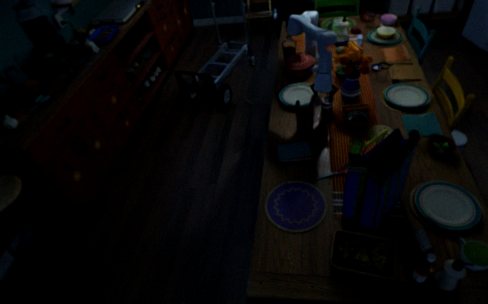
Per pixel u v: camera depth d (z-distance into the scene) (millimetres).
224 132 3040
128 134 2987
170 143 3027
